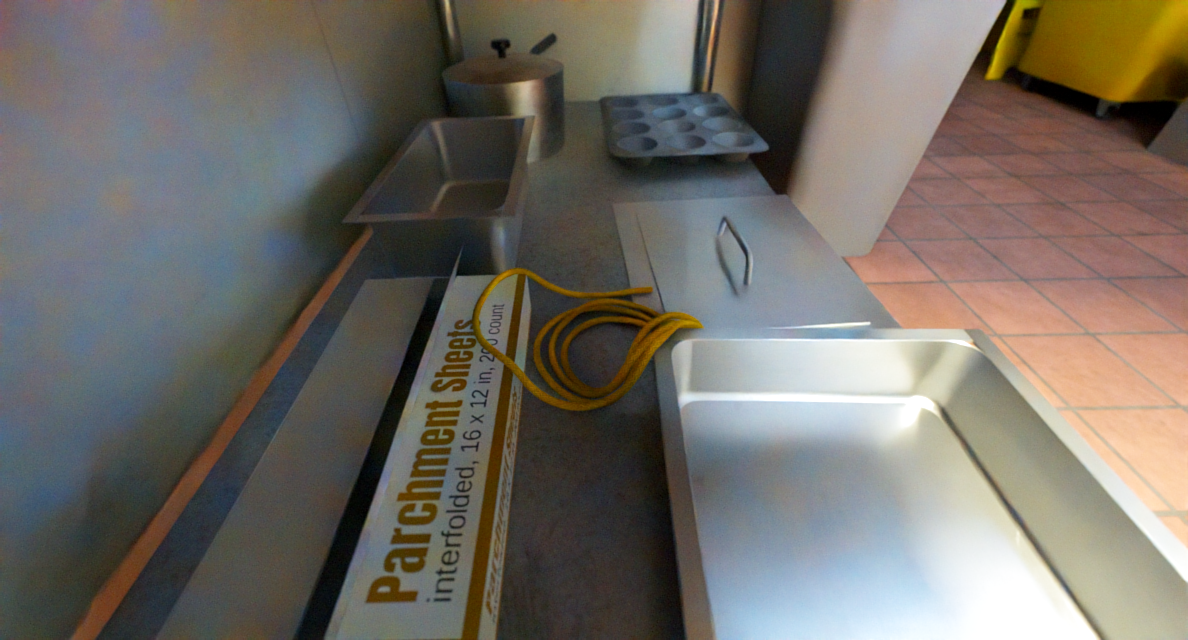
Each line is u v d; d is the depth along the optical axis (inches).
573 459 14.18
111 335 12.88
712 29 38.45
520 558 11.99
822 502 12.78
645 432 14.85
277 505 11.22
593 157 32.57
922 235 39.57
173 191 14.90
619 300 19.45
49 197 11.47
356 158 26.74
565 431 14.97
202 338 15.90
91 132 12.47
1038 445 11.86
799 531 12.19
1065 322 30.75
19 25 10.93
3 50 10.62
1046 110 63.02
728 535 12.17
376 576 9.91
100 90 12.72
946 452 13.85
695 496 13.02
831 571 11.43
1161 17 51.63
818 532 12.16
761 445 14.22
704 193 27.75
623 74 42.48
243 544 10.53
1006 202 43.58
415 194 24.50
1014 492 12.43
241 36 17.99
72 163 12.00
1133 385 26.56
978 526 12.16
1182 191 44.21
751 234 23.57
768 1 35.70
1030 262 36.08
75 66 12.11
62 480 11.62
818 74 28.74
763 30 37.04
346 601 9.33
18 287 10.81
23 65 10.99
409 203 23.61
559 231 24.80
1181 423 24.52
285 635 9.13
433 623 9.20
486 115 29.80
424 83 38.26
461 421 12.97
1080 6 59.91
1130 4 54.37
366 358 15.02
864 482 13.19
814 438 14.35
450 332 15.86
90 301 12.36
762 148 29.61
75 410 11.95
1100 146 53.05
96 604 12.36
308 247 22.00
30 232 11.06
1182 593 8.93
